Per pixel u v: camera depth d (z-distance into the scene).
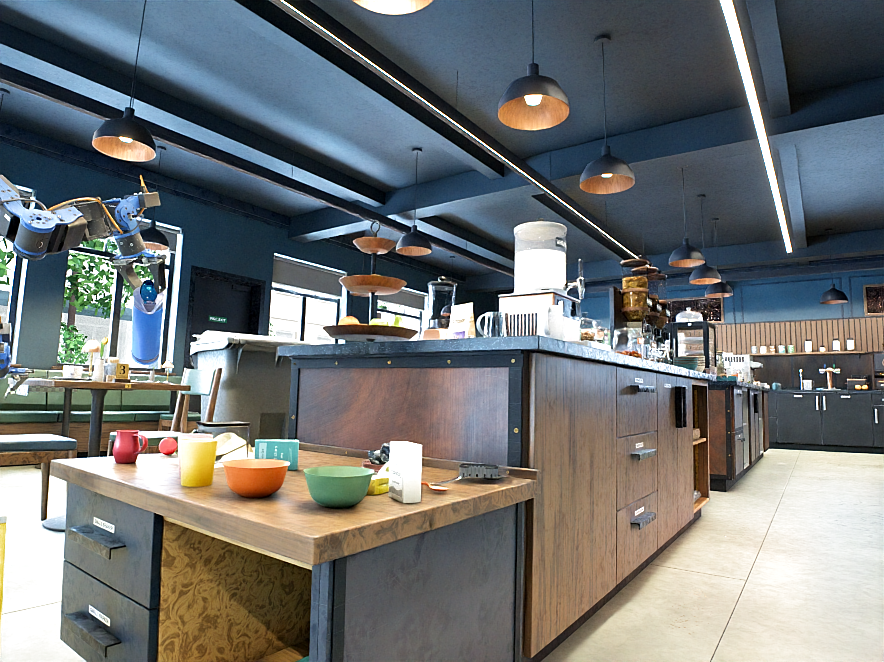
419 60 3.856
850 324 8.172
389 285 1.961
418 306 9.952
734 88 4.028
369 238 1.980
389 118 4.717
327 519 0.847
